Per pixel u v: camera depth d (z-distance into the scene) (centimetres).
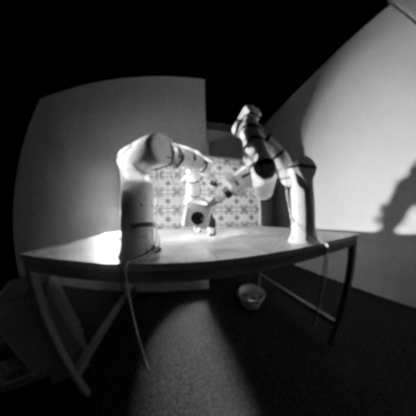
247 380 52.3
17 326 21.4
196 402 39.4
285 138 259.6
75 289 138.9
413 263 54.7
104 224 159.8
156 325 106.1
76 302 112.6
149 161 39.6
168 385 49.1
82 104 149.4
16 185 119.3
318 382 37.3
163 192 164.0
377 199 101.5
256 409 32.5
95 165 157.8
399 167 70.6
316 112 169.6
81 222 152.1
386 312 60.3
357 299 98.6
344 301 62.1
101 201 159.6
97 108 156.3
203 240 80.6
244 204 185.3
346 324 73.5
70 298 116.0
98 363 52.0
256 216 188.7
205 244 68.3
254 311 126.7
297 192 58.6
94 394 29.5
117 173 165.0
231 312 129.0
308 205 55.5
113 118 162.9
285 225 281.6
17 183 119.9
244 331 98.9
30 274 27.7
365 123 98.4
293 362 58.2
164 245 65.8
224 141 360.7
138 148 38.1
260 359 67.3
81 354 43.4
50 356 28.9
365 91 81.8
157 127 177.2
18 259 116.8
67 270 32.4
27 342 22.2
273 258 46.5
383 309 65.8
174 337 93.0
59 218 143.4
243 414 30.8
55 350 26.5
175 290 176.5
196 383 52.1
